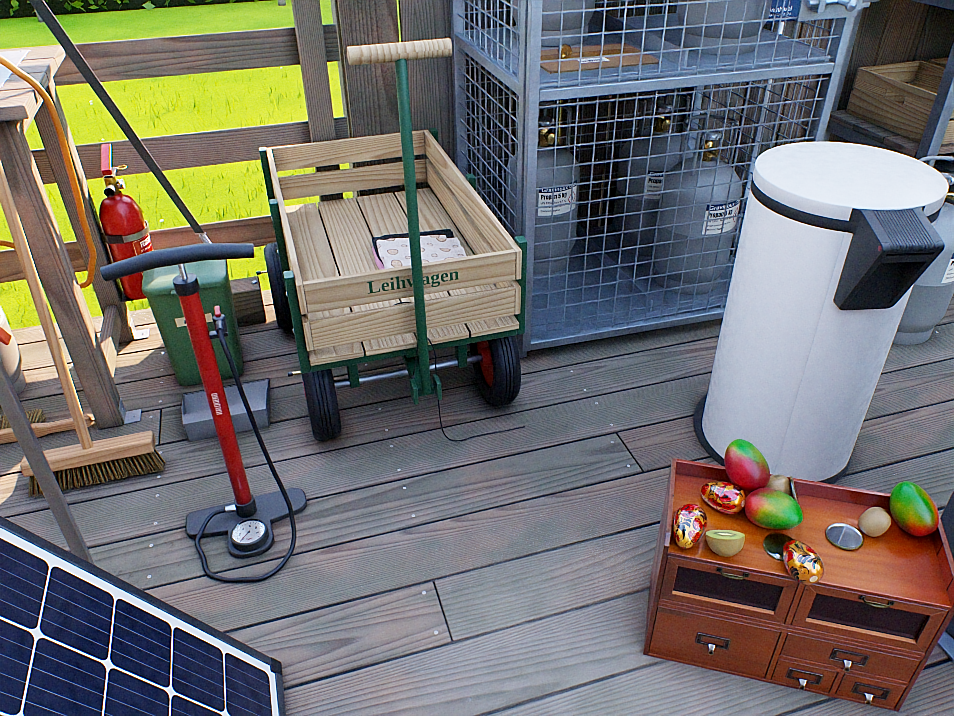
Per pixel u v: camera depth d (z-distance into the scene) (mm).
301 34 2037
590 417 1938
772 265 1476
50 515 1688
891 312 1472
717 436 1777
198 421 1858
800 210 1386
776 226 1439
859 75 2542
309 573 1544
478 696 1321
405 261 1910
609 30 2168
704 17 1726
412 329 1648
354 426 1924
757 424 1659
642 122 2327
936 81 2553
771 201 1434
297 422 1940
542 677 1348
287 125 2225
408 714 1296
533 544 1598
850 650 1234
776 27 2439
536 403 1989
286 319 2188
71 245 2234
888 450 1819
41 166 2093
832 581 1167
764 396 1615
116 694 1005
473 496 1716
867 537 1237
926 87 2594
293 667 1372
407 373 1886
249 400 2012
